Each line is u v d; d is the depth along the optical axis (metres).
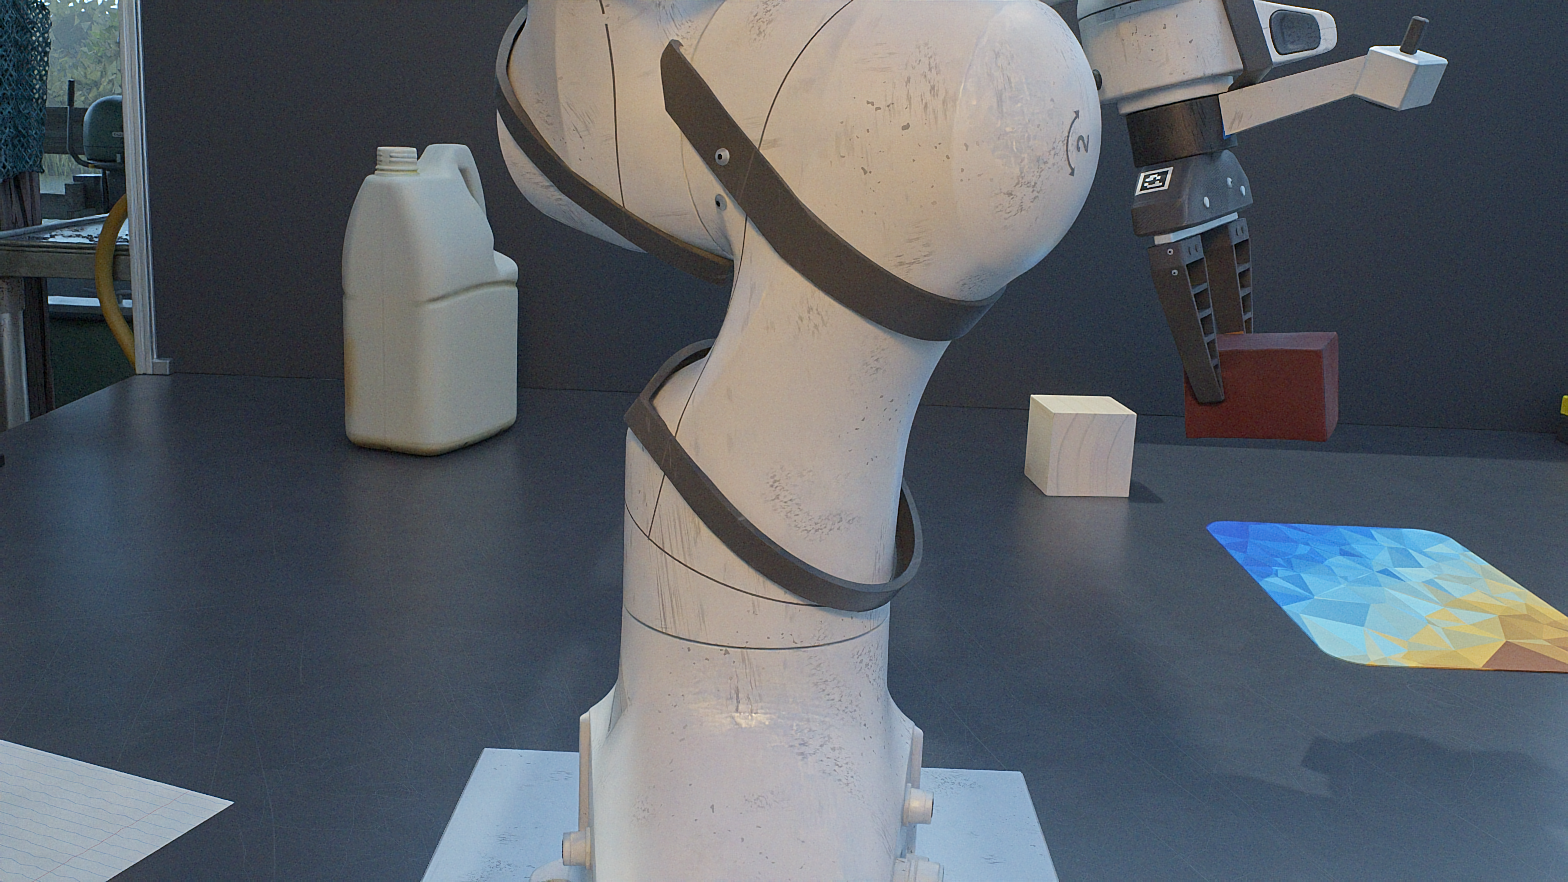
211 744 0.786
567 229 1.710
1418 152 1.680
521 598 1.034
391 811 0.723
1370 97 0.706
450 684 0.880
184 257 1.721
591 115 0.533
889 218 0.481
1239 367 0.792
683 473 0.540
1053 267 1.714
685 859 0.519
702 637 0.553
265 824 0.704
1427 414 1.749
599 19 0.501
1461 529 1.314
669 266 1.719
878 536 0.565
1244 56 0.753
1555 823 0.760
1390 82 0.700
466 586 1.053
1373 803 0.776
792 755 0.545
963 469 1.454
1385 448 1.631
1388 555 1.221
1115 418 1.358
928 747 0.823
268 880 0.655
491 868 0.655
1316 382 0.772
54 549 1.091
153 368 1.732
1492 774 0.816
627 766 0.556
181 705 0.832
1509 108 1.668
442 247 1.365
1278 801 0.774
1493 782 0.806
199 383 1.698
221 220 1.711
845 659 0.563
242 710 0.830
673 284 1.723
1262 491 1.419
